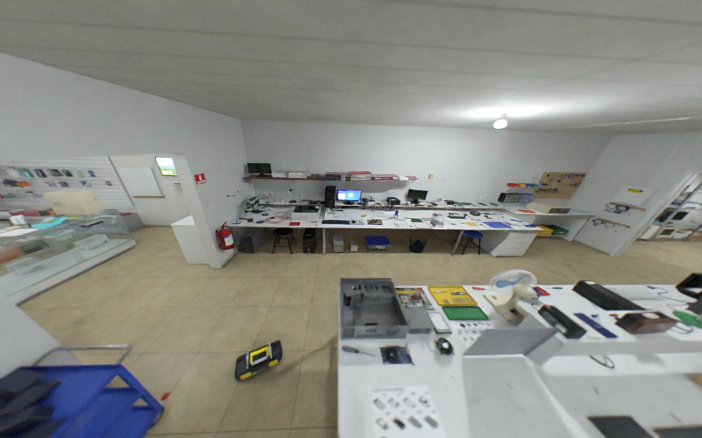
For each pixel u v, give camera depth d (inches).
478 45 24.90
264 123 112.87
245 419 44.76
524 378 35.83
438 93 46.76
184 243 94.86
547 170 133.80
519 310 49.86
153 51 29.78
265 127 113.90
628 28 20.57
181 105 69.14
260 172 117.58
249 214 113.20
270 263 103.48
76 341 60.56
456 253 120.02
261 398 48.55
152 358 56.58
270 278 91.95
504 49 25.65
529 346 37.77
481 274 100.42
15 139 33.84
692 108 52.48
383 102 58.02
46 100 37.24
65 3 19.74
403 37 23.69
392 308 49.81
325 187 133.27
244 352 59.07
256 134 115.52
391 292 53.67
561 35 22.19
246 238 106.98
